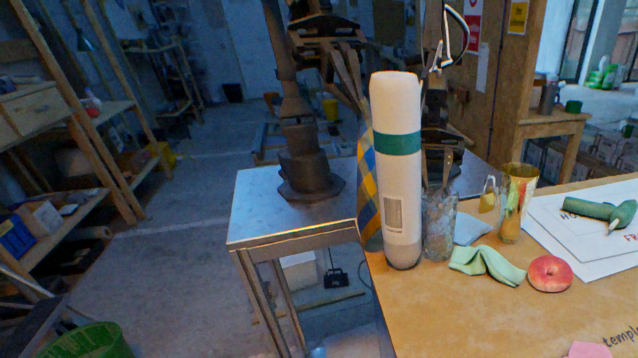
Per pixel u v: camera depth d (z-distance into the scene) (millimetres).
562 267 555
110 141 2829
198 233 2548
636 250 642
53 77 2629
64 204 2177
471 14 1930
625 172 2901
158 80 4648
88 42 2529
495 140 1944
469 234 669
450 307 511
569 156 2002
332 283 2066
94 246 2232
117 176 2465
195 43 5263
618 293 551
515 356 440
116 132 2946
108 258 2260
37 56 2513
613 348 457
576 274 581
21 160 2215
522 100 1666
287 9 5856
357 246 2472
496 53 1767
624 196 840
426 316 494
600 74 8684
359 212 573
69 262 2188
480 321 489
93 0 3237
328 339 1392
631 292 554
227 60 5926
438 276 571
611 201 814
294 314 1311
